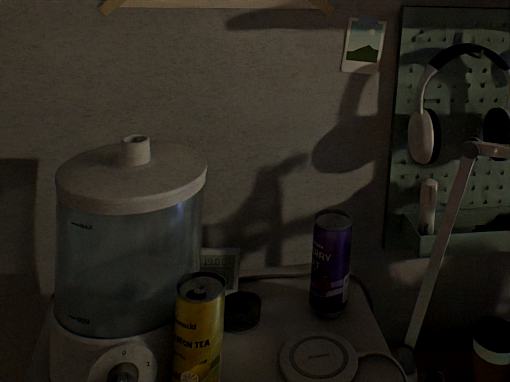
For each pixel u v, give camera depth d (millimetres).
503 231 1001
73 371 718
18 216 896
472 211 1064
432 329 1113
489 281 1124
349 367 787
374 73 988
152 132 919
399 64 981
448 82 1009
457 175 891
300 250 1018
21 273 913
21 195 891
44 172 893
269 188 983
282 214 998
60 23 858
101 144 904
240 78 936
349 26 962
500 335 967
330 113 985
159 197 692
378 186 1032
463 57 1007
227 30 917
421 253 970
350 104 990
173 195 705
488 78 1026
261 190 981
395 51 992
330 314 878
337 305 879
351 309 909
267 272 982
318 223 863
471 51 942
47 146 887
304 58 955
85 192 687
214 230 974
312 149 989
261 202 985
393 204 1027
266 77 946
